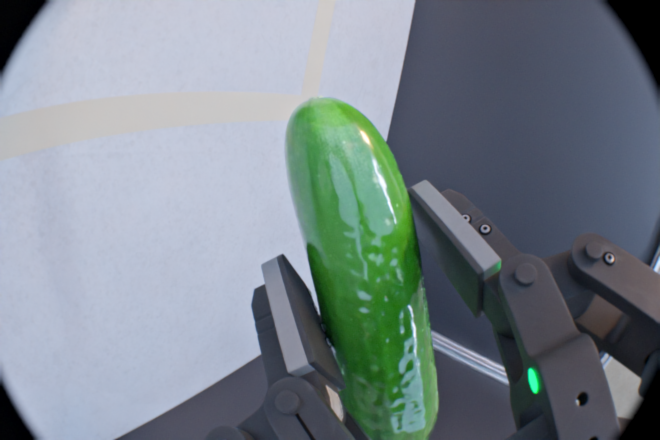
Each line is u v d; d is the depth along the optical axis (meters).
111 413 0.351
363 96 0.580
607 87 0.392
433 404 0.091
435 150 0.664
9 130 0.156
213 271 0.450
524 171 0.558
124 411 0.374
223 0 0.279
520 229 0.590
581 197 0.492
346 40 0.472
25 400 0.212
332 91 0.503
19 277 0.203
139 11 0.213
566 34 0.410
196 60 0.295
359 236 0.078
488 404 0.587
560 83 0.458
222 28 0.299
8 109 0.147
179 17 0.251
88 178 0.250
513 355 0.065
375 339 0.082
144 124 0.280
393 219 0.079
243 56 0.341
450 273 0.086
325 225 0.080
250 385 0.569
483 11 0.502
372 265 0.080
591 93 0.421
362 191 0.076
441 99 0.624
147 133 0.288
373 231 0.078
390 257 0.080
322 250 0.082
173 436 0.418
